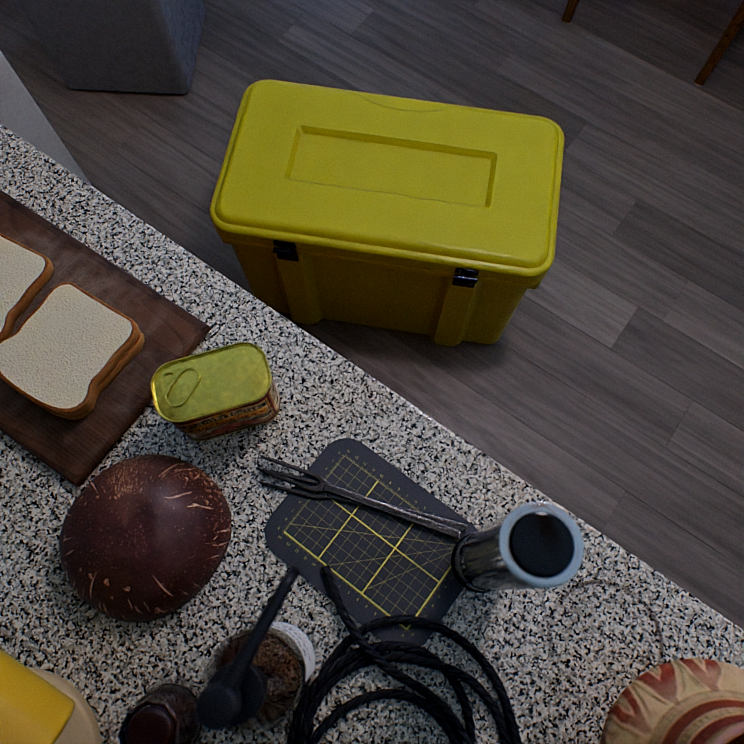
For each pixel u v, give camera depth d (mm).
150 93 1900
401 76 1924
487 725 542
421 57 1949
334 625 568
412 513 591
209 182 1798
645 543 1481
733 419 1579
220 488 607
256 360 564
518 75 1928
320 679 538
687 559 1469
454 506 602
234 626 567
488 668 549
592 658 560
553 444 1556
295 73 1926
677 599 576
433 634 566
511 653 561
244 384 556
